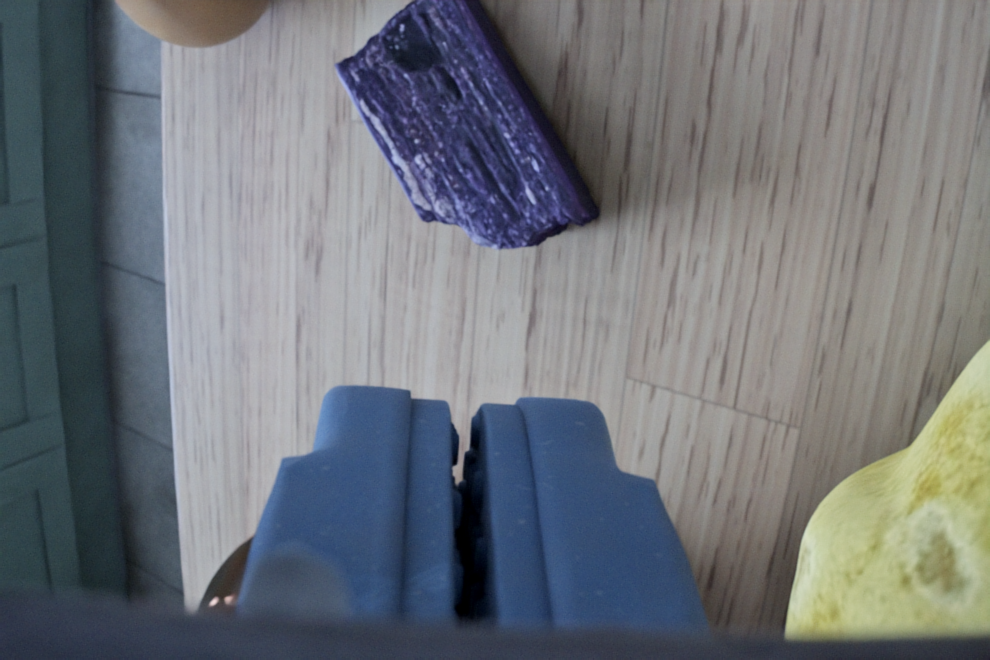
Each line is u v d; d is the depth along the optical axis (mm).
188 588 357
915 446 152
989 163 179
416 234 258
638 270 226
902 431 201
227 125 286
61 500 1845
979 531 125
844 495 158
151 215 1749
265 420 308
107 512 2027
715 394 222
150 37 1642
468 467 88
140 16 236
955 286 188
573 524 69
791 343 210
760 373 215
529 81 229
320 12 257
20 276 1662
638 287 227
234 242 296
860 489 157
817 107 194
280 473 72
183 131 297
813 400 210
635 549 67
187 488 340
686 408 227
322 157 269
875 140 190
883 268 195
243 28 250
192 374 323
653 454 235
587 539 67
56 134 1719
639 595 63
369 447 75
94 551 2018
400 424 79
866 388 203
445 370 263
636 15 210
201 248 305
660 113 213
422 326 264
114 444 1998
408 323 266
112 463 2008
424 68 227
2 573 1768
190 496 341
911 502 139
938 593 128
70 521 1874
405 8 225
